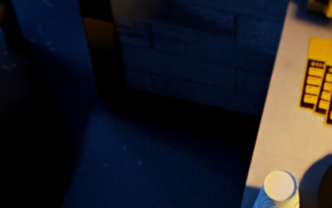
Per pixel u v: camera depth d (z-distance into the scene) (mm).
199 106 2403
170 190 2409
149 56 2224
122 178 2415
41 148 2437
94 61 2292
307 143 1496
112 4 2050
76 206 2375
